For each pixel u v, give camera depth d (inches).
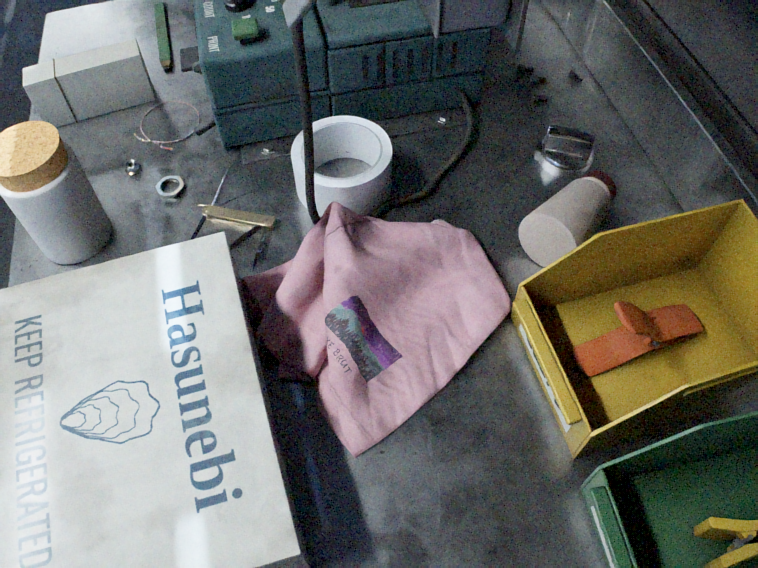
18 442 16.76
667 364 21.08
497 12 15.43
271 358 21.58
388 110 27.38
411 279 22.70
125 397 17.51
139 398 17.49
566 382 18.74
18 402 17.42
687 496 18.59
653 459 17.61
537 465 19.41
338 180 23.46
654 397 20.42
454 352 21.45
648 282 22.94
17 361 18.15
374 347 21.22
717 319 22.03
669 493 18.66
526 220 22.64
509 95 28.95
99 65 26.61
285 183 26.03
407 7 25.02
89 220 22.95
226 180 26.17
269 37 24.01
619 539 16.17
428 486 19.10
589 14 28.69
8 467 16.36
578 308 22.36
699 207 23.88
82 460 16.49
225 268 19.93
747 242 20.30
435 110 28.07
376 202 24.76
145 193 25.85
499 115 28.19
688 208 24.59
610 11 26.93
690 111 23.20
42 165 20.12
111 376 17.87
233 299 19.28
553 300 22.13
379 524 18.49
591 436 17.79
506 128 27.72
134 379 17.82
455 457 19.60
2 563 14.97
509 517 18.54
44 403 17.40
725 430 16.64
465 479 19.21
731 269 21.40
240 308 19.10
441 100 27.62
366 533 18.35
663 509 18.40
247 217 24.56
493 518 18.54
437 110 28.17
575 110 28.37
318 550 18.09
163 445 16.73
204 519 15.64
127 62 26.99
